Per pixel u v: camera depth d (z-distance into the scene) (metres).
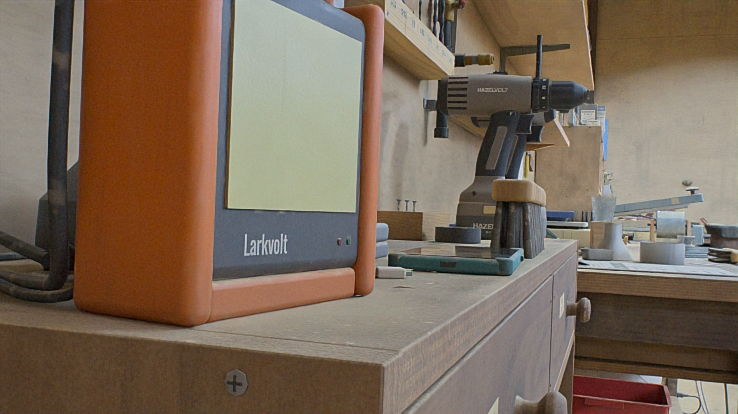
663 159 5.663
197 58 0.206
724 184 5.520
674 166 5.637
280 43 0.242
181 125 0.207
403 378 0.191
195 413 0.187
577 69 2.489
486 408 0.329
